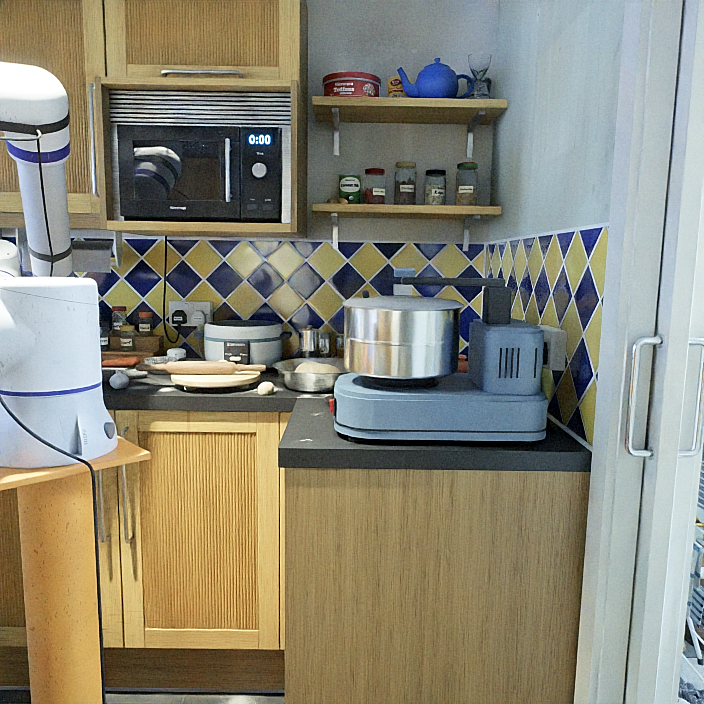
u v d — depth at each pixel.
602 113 1.200
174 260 2.186
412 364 1.200
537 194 1.613
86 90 1.797
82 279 0.979
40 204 1.436
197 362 1.723
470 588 1.232
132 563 1.713
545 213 1.544
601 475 1.141
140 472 1.679
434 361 1.214
